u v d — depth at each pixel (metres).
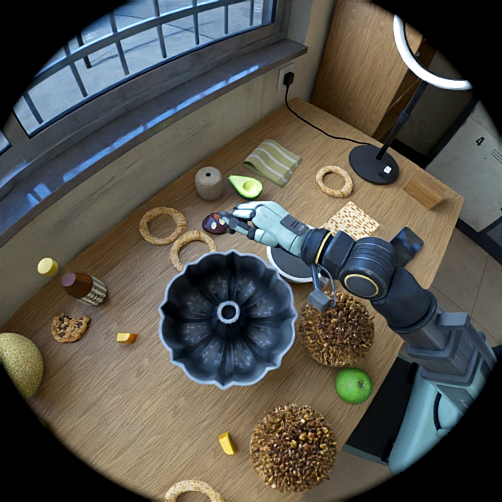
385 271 0.302
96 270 0.564
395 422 0.881
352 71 0.842
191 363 0.436
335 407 0.460
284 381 0.480
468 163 1.294
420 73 0.500
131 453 0.400
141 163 0.584
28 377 0.370
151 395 0.453
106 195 0.559
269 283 0.533
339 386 0.438
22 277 0.489
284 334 0.471
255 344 0.503
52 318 0.505
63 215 0.494
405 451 0.461
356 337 0.409
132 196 0.630
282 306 0.504
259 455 0.336
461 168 1.347
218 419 0.442
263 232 0.373
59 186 0.430
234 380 0.396
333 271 0.343
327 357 0.413
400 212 0.695
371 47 0.734
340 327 0.413
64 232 0.522
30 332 0.485
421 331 0.314
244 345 0.498
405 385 0.951
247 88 0.706
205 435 0.427
